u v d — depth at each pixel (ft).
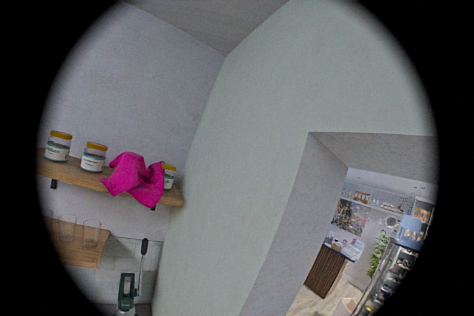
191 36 2.083
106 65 1.562
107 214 1.881
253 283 0.634
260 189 0.802
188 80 2.223
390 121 0.366
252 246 0.723
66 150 1.203
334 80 0.578
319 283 7.541
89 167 1.309
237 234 0.849
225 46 2.182
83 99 1.496
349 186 11.892
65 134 1.181
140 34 1.690
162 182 1.672
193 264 1.215
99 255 1.374
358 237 9.980
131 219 2.088
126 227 2.056
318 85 0.650
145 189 1.572
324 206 0.862
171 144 2.271
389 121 0.369
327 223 0.949
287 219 0.664
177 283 1.425
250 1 1.277
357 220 10.413
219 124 1.613
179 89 2.180
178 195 1.850
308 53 0.754
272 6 1.269
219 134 1.525
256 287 0.650
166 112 2.146
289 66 0.875
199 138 2.142
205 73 2.342
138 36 1.684
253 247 0.715
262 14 1.414
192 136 2.428
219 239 0.988
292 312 5.761
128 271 2.094
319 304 6.509
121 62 1.660
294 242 0.744
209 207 1.250
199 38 2.114
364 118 0.443
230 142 1.262
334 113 0.551
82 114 1.526
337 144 0.650
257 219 0.754
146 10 1.604
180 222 1.837
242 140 1.107
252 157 0.945
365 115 0.441
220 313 0.738
